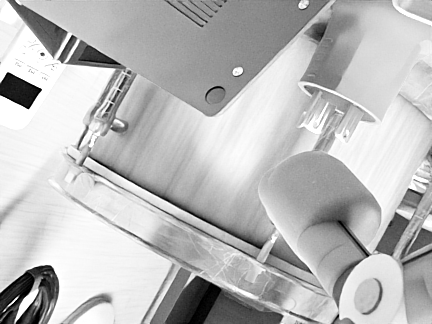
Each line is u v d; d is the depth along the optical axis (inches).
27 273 39.22
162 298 79.02
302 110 18.67
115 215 18.89
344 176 6.63
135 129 19.75
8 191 40.47
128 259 63.33
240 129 18.65
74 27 11.27
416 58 15.11
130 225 18.65
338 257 6.04
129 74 19.44
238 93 13.65
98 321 61.56
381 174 19.98
